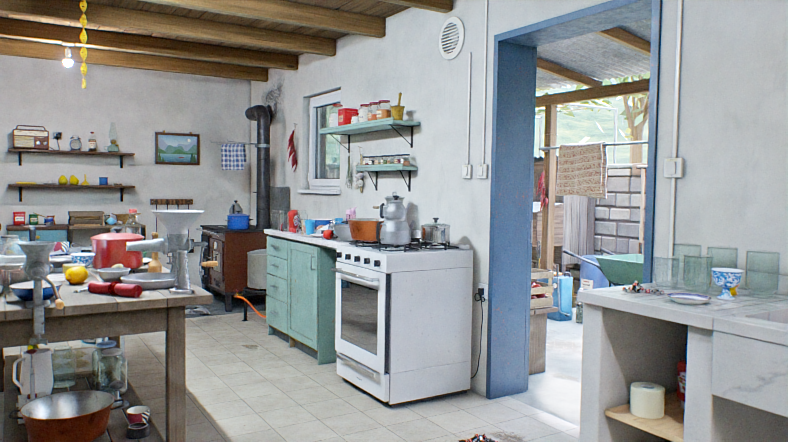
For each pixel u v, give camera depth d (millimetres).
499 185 3604
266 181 6179
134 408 2704
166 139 6729
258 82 6968
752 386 1750
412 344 3514
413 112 4315
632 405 2214
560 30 3288
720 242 2463
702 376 1905
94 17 4343
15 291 2190
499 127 3582
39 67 6092
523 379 3779
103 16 4372
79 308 2185
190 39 5390
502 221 3629
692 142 2559
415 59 4285
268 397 3631
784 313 1994
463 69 3836
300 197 6007
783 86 2255
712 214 2490
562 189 5973
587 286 6660
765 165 2313
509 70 3599
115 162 6489
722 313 1893
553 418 3369
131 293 2314
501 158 3601
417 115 4274
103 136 6417
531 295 4095
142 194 6642
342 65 5219
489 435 3124
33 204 6124
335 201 5365
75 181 6177
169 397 2457
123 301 2258
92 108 6352
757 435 2022
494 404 3572
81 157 6322
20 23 4813
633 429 2349
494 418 3356
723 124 2447
